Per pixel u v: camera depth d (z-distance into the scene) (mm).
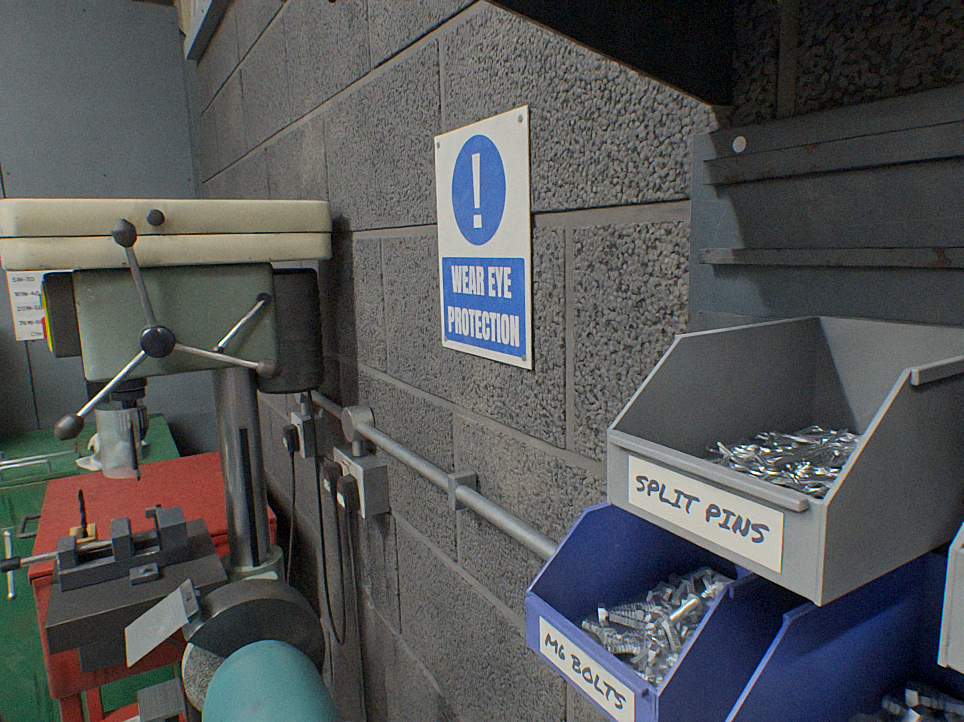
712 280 444
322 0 1096
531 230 645
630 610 384
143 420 1045
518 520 682
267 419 1899
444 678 958
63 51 2372
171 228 957
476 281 740
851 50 359
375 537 1162
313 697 660
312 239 1066
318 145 1200
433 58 780
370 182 998
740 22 417
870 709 319
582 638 330
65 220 890
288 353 1104
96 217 908
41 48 2339
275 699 645
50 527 1457
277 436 1802
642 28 382
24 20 2304
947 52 320
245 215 1006
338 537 1158
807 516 215
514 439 718
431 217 831
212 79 2053
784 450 312
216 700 681
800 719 290
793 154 371
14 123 2329
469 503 752
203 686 784
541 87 603
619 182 528
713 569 453
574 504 632
